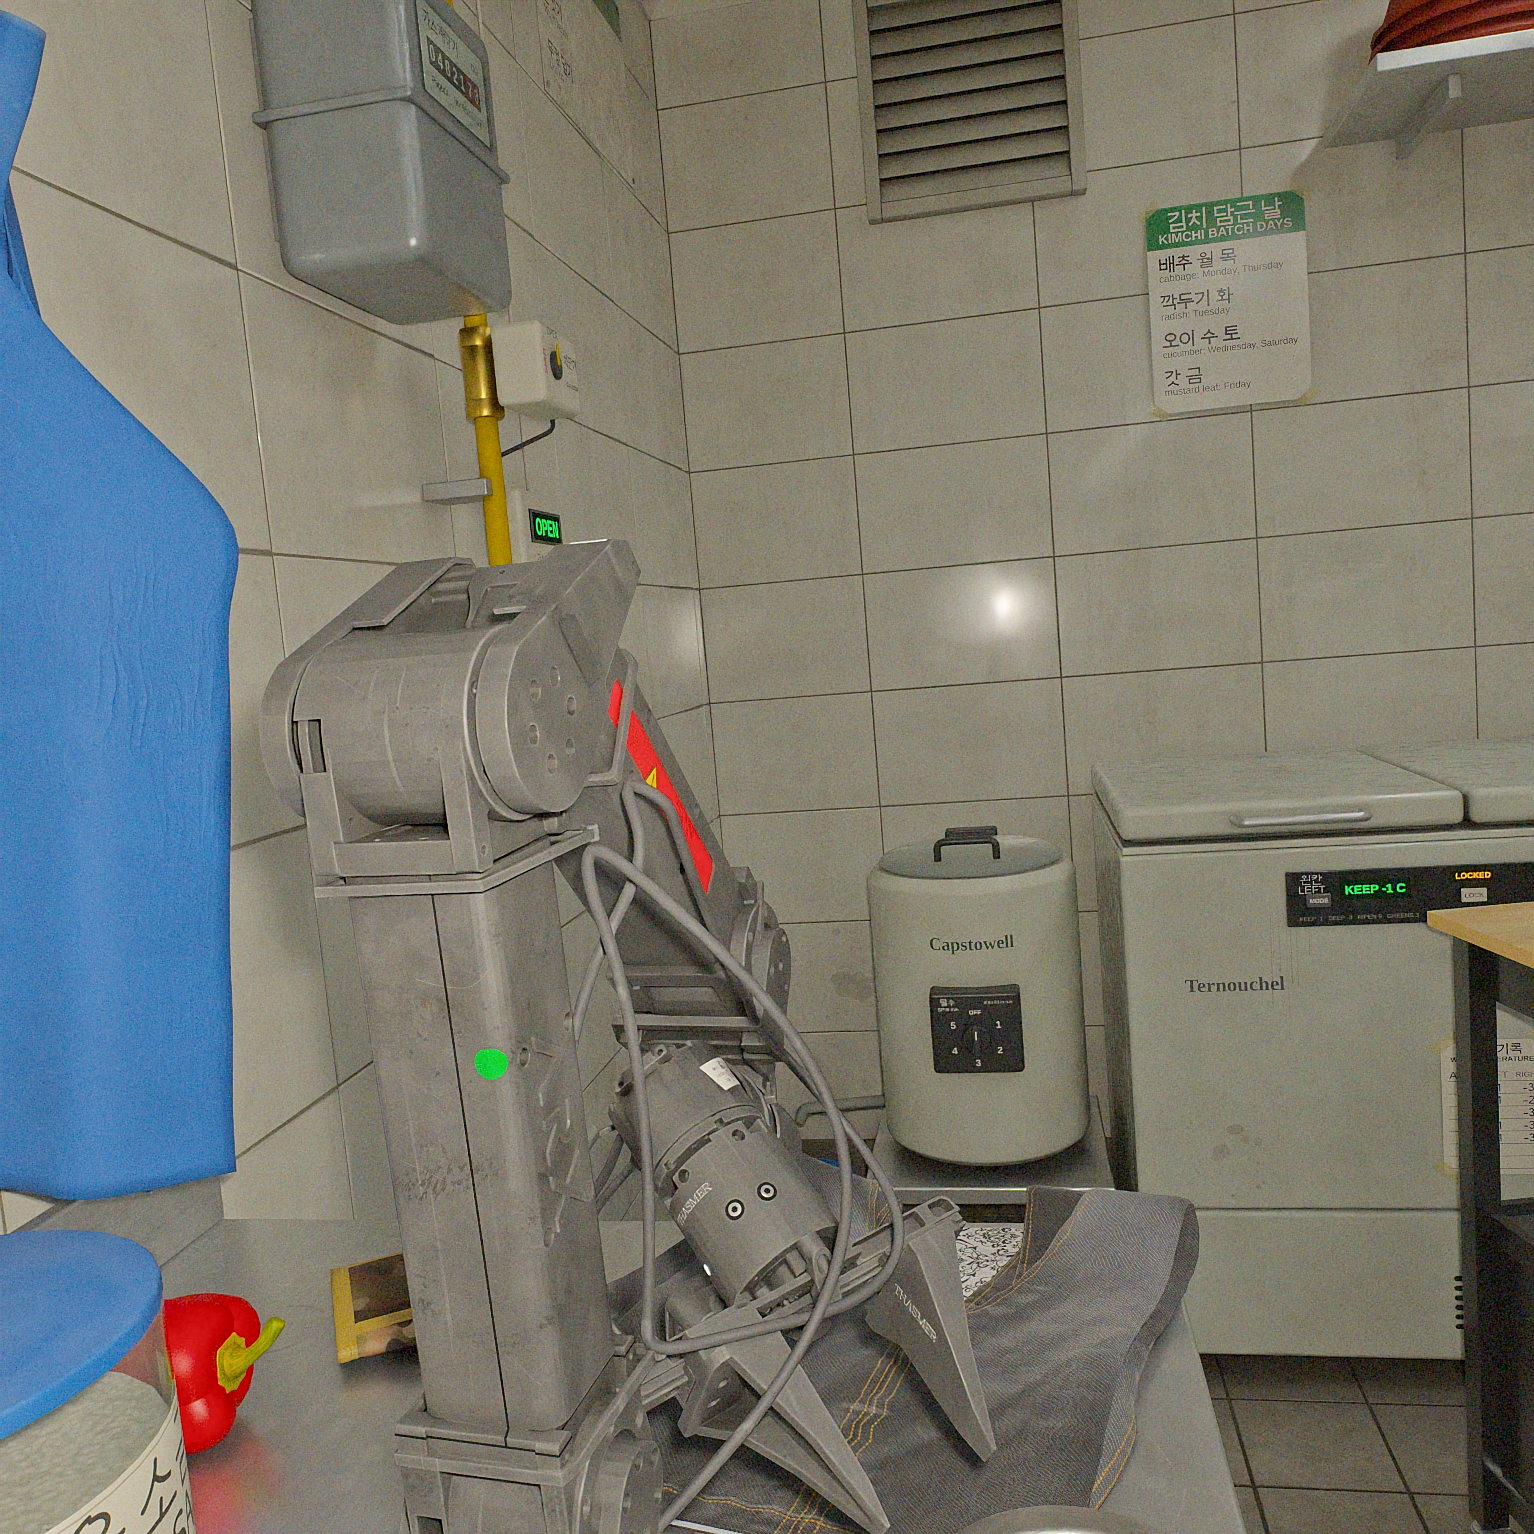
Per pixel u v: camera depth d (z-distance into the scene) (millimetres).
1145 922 1962
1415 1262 1948
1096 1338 660
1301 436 2533
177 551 769
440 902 379
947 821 2752
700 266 2709
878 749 2762
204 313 1080
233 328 1121
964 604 2692
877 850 2787
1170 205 2527
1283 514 2557
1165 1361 678
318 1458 656
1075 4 2481
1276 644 2587
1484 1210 1541
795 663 2772
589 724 408
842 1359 696
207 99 1104
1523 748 2242
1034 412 2621
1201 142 2504
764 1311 502
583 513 2039
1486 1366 1562
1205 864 1935
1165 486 2591
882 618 2726
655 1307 713
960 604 2693
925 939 2141
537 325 1413
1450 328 2462
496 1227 393
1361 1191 1950
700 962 561
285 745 381
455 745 361
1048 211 2570
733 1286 511
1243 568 2582
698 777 2676
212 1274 869
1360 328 2491
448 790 365
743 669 2794
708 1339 460
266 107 1156
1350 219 2472
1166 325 2545
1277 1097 1957
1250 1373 2054
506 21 1839
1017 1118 2141
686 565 2689
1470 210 2433
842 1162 462
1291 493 2549
